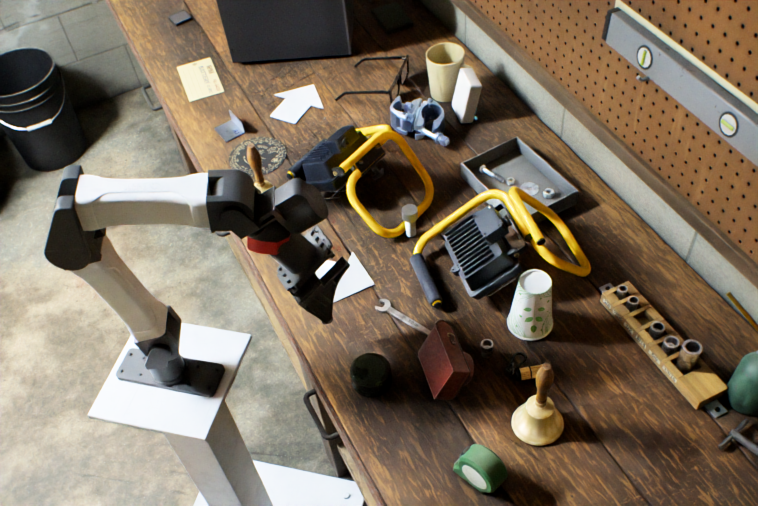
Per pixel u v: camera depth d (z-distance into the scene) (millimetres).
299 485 2218
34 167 3134
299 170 1616
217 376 1423
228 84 1844
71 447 2379
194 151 1715
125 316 1269
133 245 2853
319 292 1200
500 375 1309
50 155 3074
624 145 1409
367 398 1307
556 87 1524
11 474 2344
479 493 1190
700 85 1142
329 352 1368
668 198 1346
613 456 1206
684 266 1405
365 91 1720
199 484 1745
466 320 1381
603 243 1454
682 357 1233
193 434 1369
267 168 1656
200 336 1493
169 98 1834
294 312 1428
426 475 1216
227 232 1763
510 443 1234
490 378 1307
